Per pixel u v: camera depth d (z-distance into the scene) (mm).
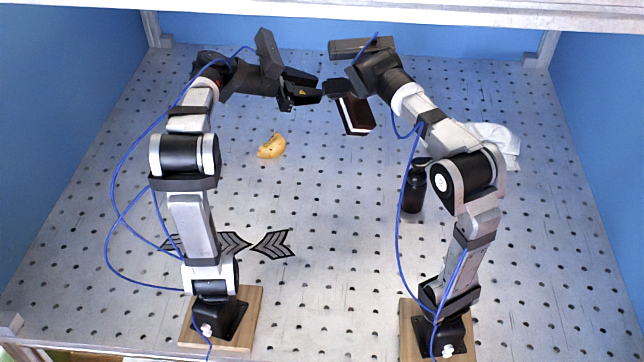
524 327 1051
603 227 1231
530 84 1627
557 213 1261
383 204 1278
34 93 1161
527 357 1007
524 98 1577
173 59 1715
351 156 1396
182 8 476
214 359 1018
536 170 1363
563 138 1462
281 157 1393
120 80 1569
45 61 1192
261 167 1373
